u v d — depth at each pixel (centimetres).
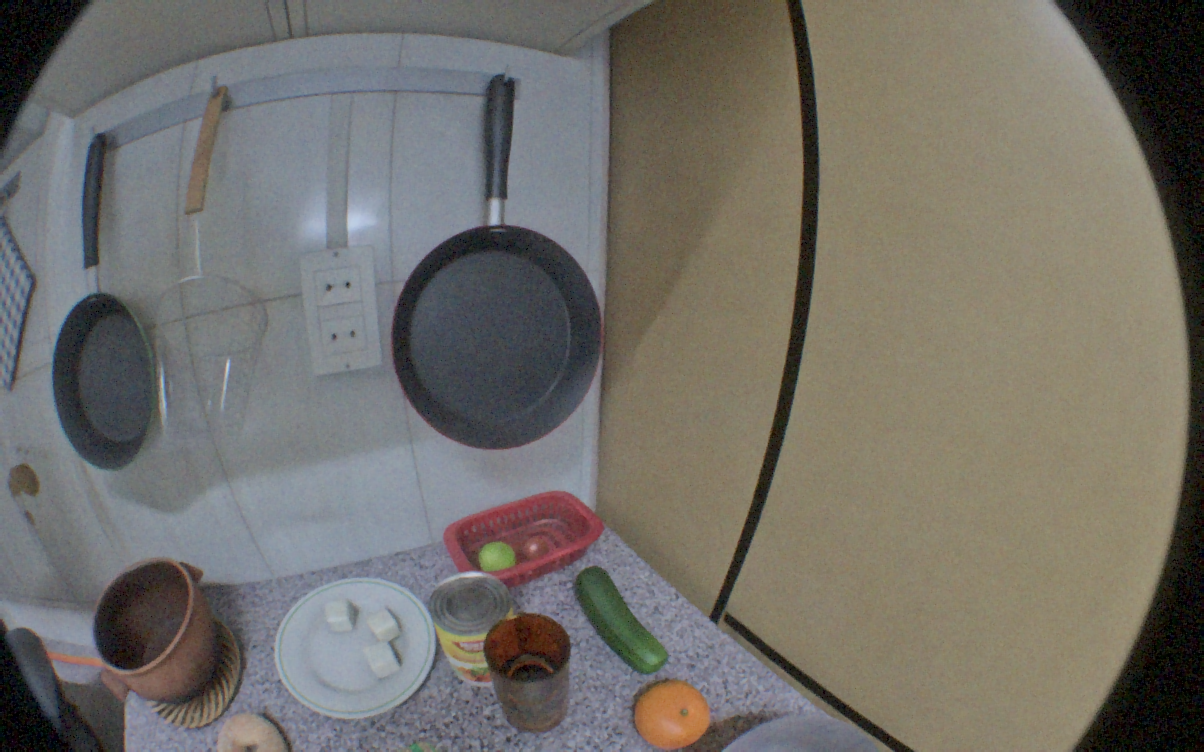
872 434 24.6
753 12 22.0
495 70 34.4
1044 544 10.0
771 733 19.9
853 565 26.2
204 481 30.9
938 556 18.9
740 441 37.1
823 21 17.0
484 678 29.9
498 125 33.6
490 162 35.2
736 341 35.7
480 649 28.0
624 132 42.5
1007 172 10.2
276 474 36.3
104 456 18.4
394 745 22.2
